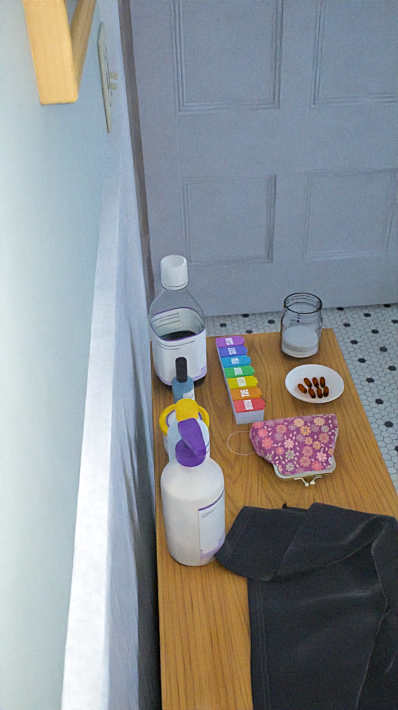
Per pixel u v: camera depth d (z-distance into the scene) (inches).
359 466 36.68
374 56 80.35
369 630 28.14
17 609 10.13
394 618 28.87
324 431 36.84
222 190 89.48
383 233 95.26
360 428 38.92
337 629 28.62
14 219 11.87
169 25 76.03
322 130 84.98
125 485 29.05
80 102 24.01
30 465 11.72
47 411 13.63
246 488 35.72
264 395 41.36
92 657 13.65
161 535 33.56
